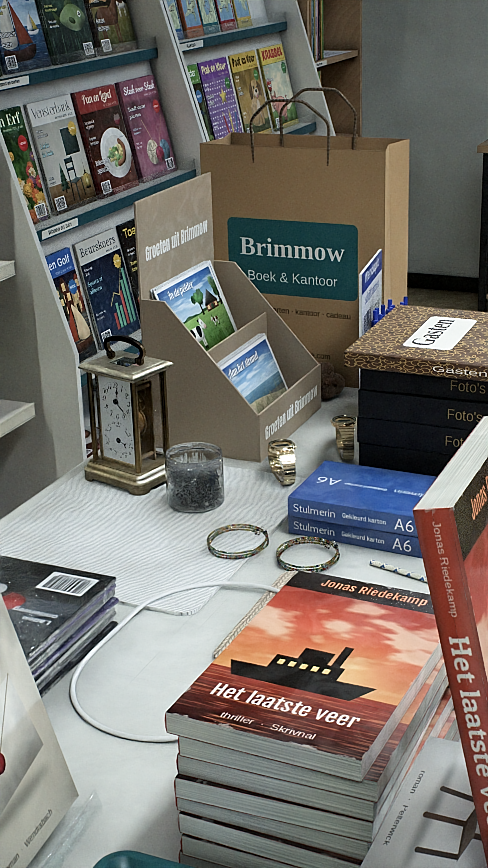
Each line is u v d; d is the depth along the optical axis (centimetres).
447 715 96.3
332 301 175.7
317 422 166.9
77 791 97.2
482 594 64.6
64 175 343.3
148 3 383.4
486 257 545.0
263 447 155.2
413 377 138.2
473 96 576.8
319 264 174.6
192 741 84.4
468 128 582.5
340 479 138.7
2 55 328.9
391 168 171.9
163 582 126.8
